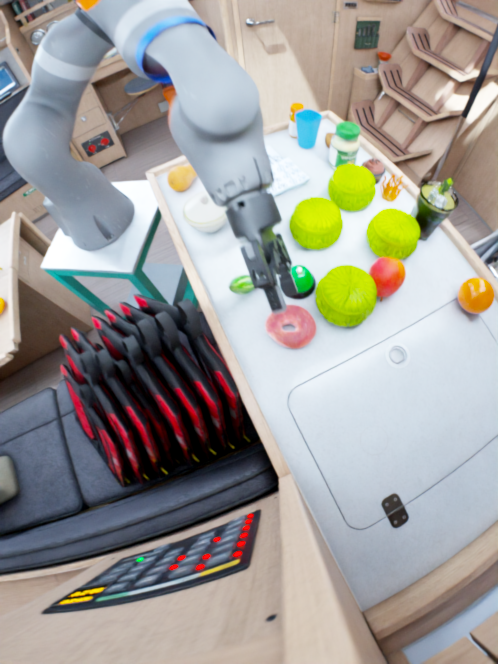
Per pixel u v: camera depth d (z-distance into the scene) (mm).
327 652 57
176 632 130
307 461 469
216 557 240
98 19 266
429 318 535
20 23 1100
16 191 1722
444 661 141
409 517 413
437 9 1003
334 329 546
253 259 362
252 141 334
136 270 802
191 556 281
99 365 541
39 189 587
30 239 1218
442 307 556
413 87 1363
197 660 79
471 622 269
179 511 474
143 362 528
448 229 584
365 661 70
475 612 285
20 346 1398
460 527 391
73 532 485
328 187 629
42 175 539
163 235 1812
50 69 357
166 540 426
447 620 304
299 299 571
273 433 490
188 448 689
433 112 1288
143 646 118
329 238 568
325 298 500
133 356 463
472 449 438
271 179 374
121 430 542
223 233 650
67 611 189
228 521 407
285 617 85
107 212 759
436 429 461
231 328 566
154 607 175
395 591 367
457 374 490
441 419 466
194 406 502
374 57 1395
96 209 728
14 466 920
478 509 397
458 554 370
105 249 817
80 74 398
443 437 454
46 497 871
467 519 394
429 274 569
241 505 494
